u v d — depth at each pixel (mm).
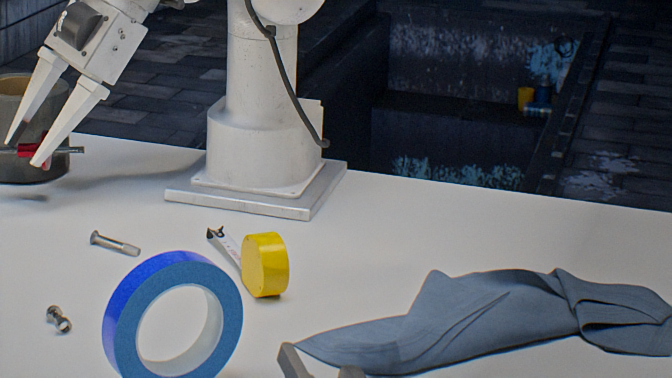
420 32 6059
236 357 1177
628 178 3918
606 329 1225
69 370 1152
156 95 4664
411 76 6120
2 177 1576
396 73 6143
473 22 5960
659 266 1375
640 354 1191
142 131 4283
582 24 5784
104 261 1371
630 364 1173
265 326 1235
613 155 4112
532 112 5752
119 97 4636
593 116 4490
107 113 4460
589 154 4119
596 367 1167
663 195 3789
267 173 1515
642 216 1506
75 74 4905
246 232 1449
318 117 1570
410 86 6132
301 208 1479
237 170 1521
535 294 1273
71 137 1748
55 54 1495
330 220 1484
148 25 5631
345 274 1348
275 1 1399
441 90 6083
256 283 1284
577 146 4190
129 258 1379
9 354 1178
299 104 1504
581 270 1364
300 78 5012
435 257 1391
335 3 6068
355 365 1151
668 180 3906
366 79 5742
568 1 6162
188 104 4567
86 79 1458
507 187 5759
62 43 1468
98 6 1460
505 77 5962
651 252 1410
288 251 1401
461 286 1310
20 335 1213
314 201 1500
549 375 1153
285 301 1286
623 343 1205
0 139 1565
